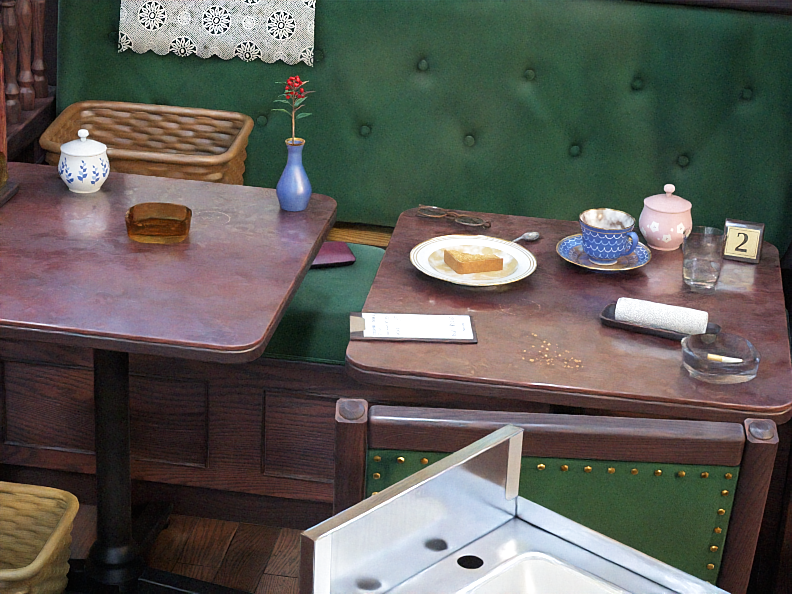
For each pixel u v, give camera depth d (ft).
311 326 10.261
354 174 11.267
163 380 10.503
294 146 9.627
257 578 10.382
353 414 6.561
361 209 11.346
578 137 11.019
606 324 8.606
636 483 6.695
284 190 9.694
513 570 6.047
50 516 9.733
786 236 11.036
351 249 11.195
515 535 6.187
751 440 6.557
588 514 6.786
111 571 9.882
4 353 10.599
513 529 6.222
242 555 10.593
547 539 6.173
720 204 10.989
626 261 9.287
